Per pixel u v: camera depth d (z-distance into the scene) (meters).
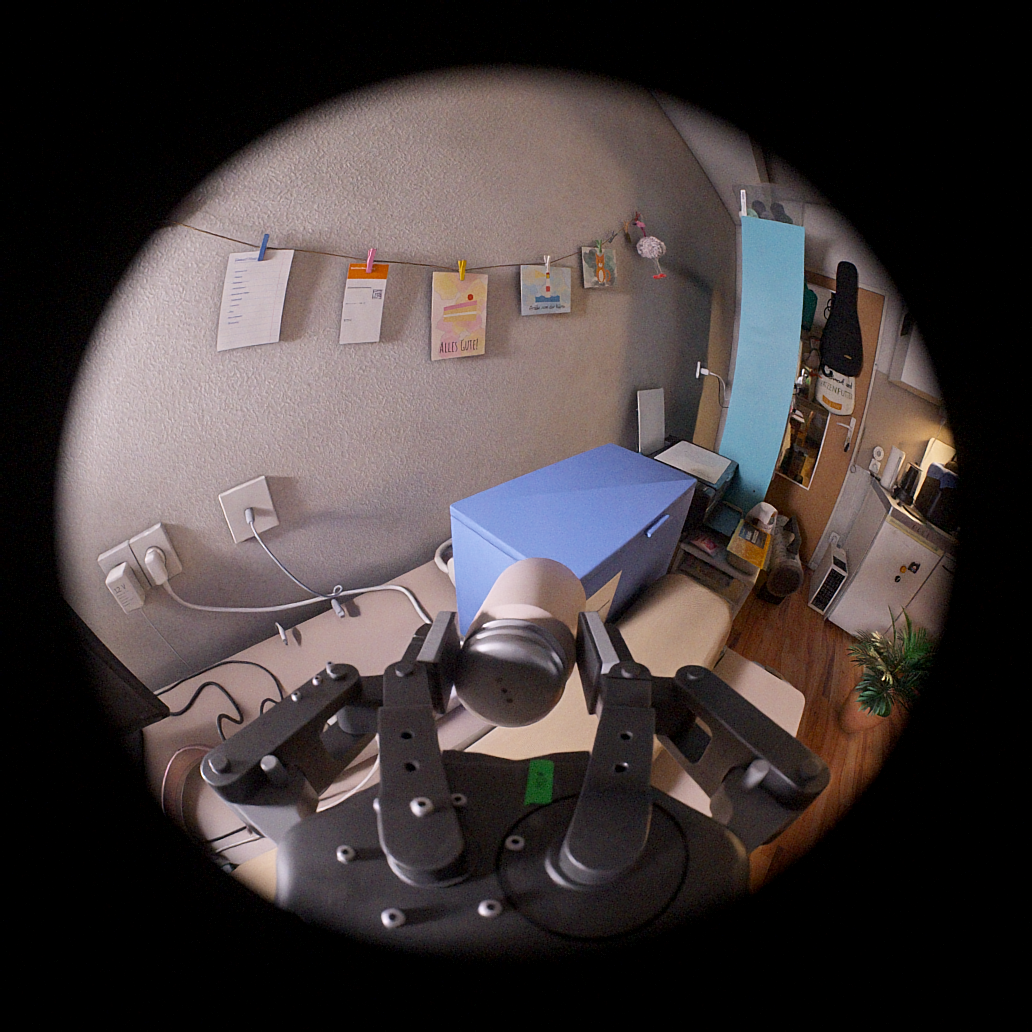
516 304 0.555
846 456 1.295
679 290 0.948
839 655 1.049
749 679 0.399
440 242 0.397
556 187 0.448
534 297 0.561
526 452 0.755
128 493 0.222
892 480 0.936
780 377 0.796
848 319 0.854
